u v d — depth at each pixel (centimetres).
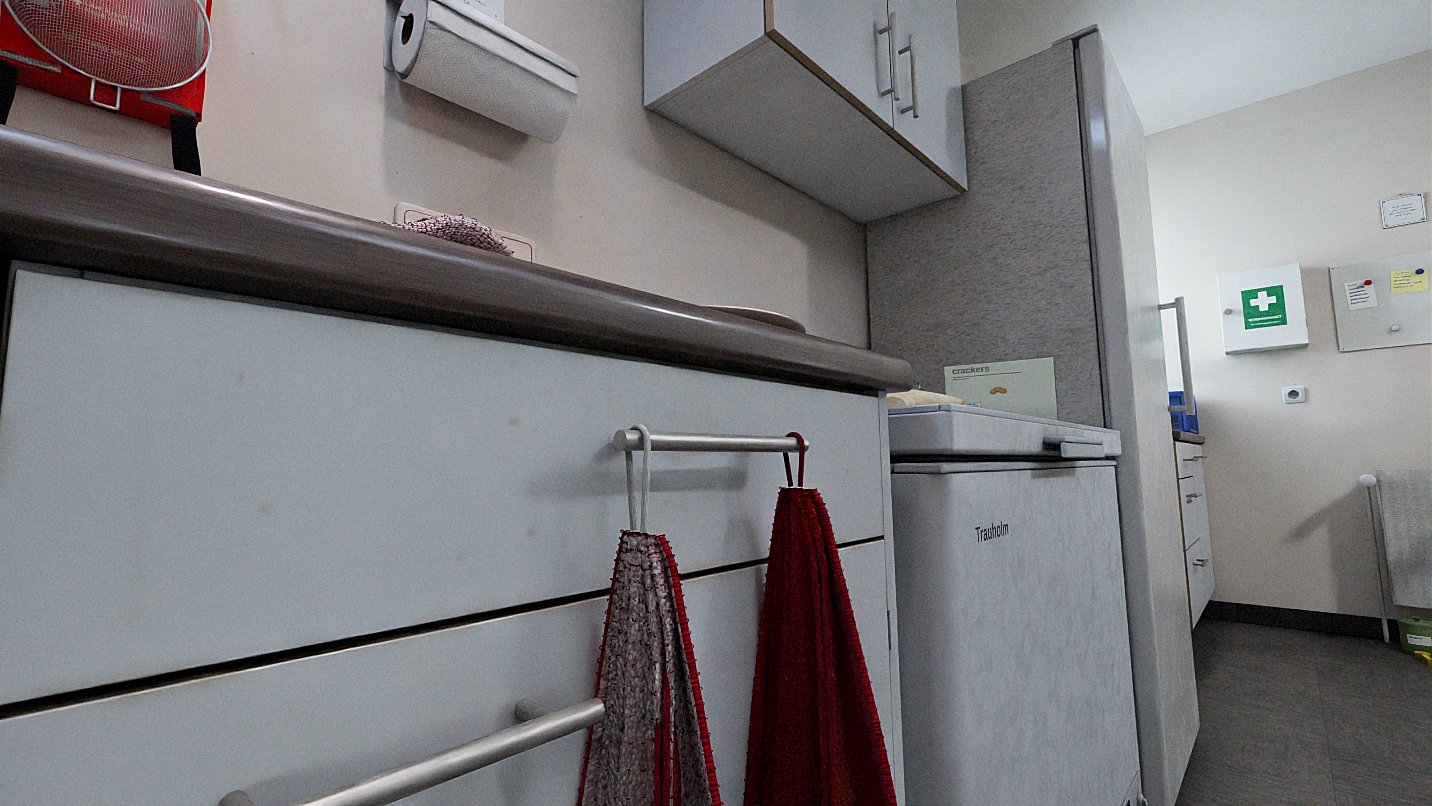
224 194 23.8
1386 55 275.0
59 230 20.4
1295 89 299.3
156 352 23.2
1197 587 252.6
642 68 125.3
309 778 25.6
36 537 20.6
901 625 69.5
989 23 251.1
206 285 25.7
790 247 159.2
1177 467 239.1
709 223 136.5
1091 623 109.2
